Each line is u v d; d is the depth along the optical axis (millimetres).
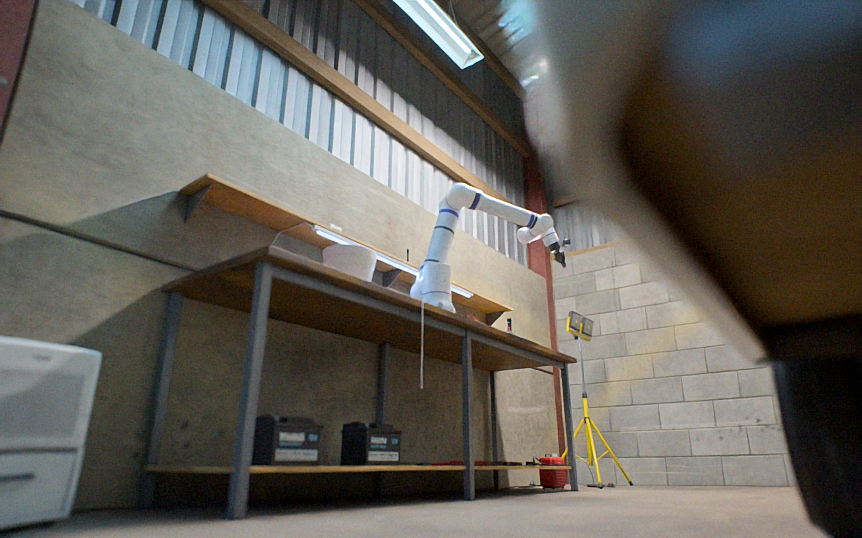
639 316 5102
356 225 3394
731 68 199
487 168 5470
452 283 3719
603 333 5268
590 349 5304
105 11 2589
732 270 788
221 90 2777
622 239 501
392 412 3321
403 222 3800
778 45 189
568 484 5007
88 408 1638
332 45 3916
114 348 2117
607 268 5426
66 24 2219
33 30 2123
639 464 4758
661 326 4957
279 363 2726
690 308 4847
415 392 3535
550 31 303
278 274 2001
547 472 4017
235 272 2080
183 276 2224
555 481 3986
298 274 2077
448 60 5280
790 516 1760
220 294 2347
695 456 4510
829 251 718
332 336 3046
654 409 4804
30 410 1519
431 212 4129
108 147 2252
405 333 3059
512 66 6233
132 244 2256
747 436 4319
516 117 6380
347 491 2918
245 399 1793
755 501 2448
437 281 2876
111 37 2354
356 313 2648
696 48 205
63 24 2210
